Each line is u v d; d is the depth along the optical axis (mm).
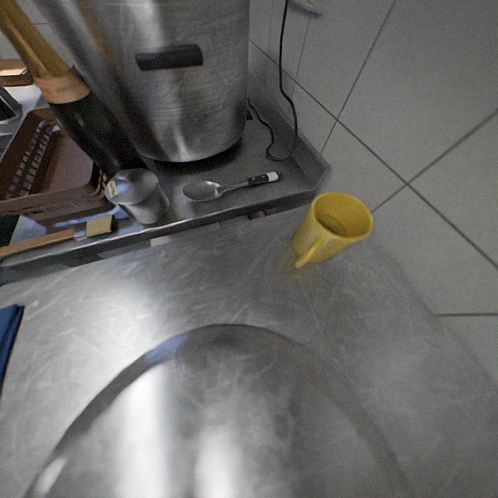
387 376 201
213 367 189
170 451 155
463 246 207
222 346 200
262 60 528
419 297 245
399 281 256
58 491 146
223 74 296
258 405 172
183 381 182
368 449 161
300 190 399
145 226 345
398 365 206
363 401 190
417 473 165
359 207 214
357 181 323
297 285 251
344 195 218
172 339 210
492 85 158
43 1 212
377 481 151
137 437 160
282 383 183
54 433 175
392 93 233
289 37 390
